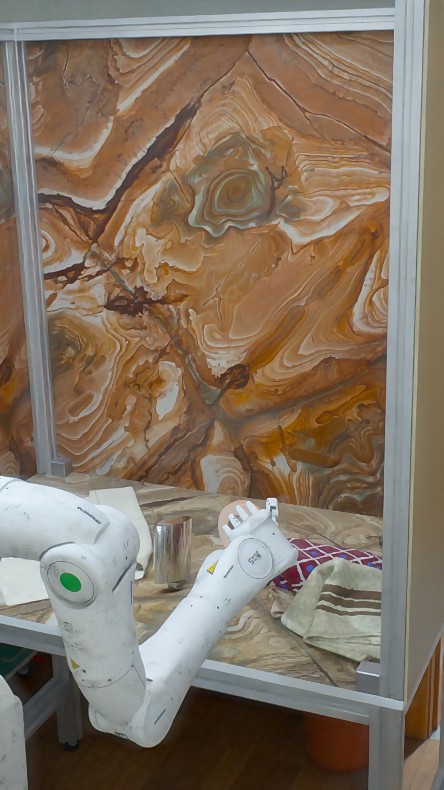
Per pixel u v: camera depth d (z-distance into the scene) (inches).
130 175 93.47
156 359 97.84
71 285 99.17
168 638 60.27
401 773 71.10
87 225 96.64
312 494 95.47
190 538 82.62
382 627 66.48
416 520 64.44
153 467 101.43
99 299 98.41
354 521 92.83
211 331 94.75
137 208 94.13
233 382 95.36
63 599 52.77
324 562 78.69
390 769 69.78
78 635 52.84
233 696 122.32
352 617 74.42
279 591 79.05
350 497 94.05
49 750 113.78
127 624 53.58
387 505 63.91
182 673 59.19
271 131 87.23
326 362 91.23
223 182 90.20
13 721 58.27
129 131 92.28
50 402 103.34
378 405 90.47
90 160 94.60
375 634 73.00
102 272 97.44
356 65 82.98
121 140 92.84
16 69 93.14
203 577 64.54
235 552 64.55
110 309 98.25
